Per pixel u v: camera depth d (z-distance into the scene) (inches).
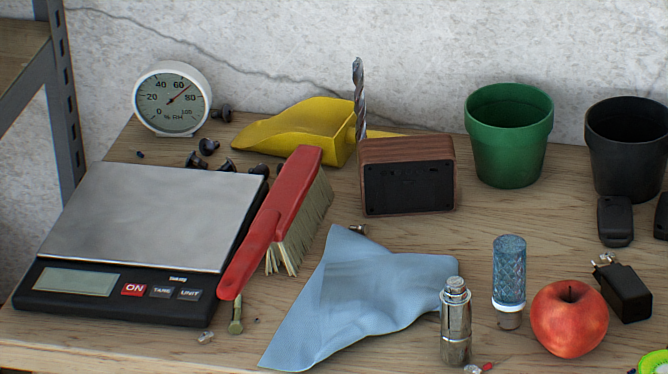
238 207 72.38
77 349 66.69
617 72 76.01
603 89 76.58
